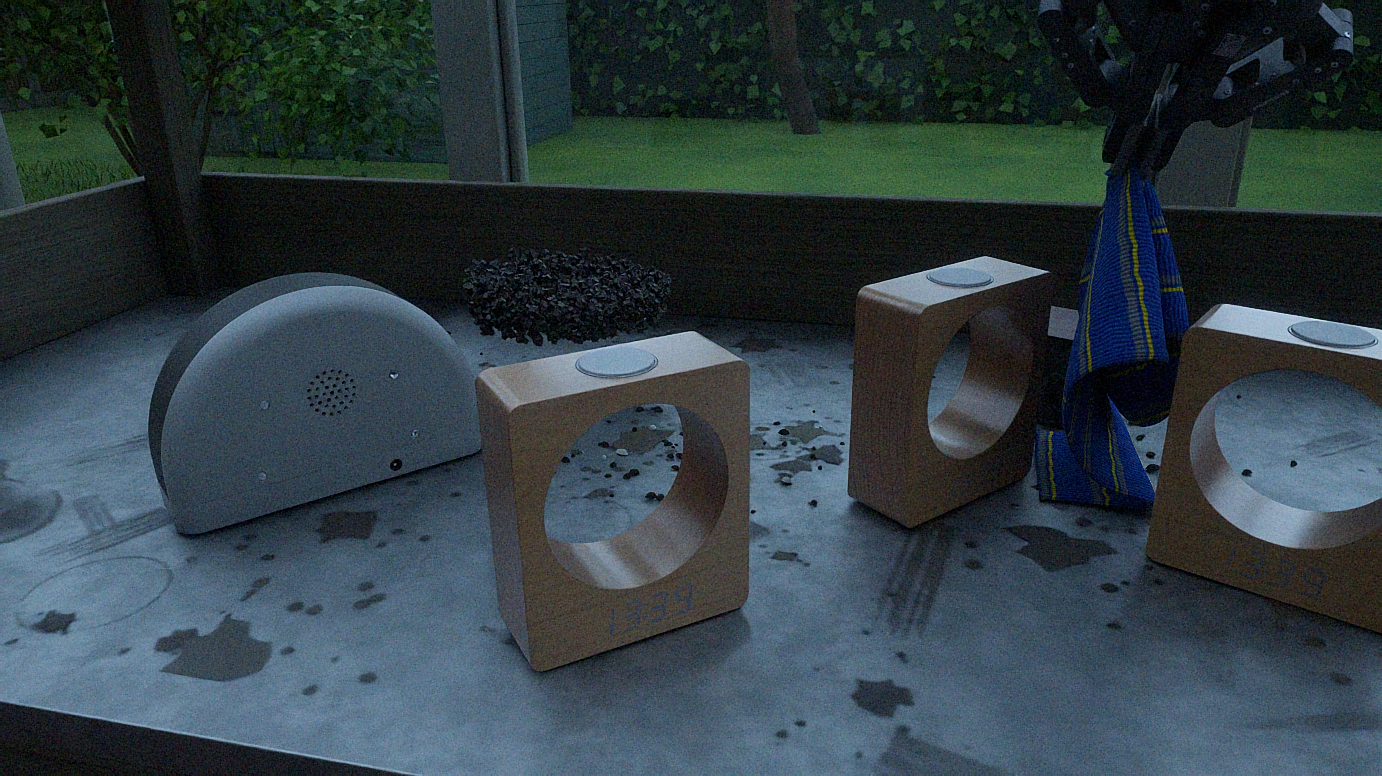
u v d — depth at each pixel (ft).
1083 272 1.862
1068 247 2.598
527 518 1.327
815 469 2.006
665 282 2.338
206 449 1.744
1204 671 1.414
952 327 1.679
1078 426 1.759
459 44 3.058
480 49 3.049
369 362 1.876
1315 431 2.142
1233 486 1.652
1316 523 1.582
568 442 1.319
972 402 1.943
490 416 1.341
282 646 1.493
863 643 1.482
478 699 1.378
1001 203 2.600
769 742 1.293
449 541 1.766
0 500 1.924
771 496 1.905
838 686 1.393
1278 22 1.319
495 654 1.469
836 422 2.213
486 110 3.117
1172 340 1.655
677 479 1.593
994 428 1.883
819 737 1.301
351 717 1.347
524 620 1.391
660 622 1.495
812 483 1.951
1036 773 1.238
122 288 3.009
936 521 1.810
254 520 1.844
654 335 2.766
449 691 1.394
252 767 1.313
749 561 1.694
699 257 2.844
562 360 1.411
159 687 1.409
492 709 1.358
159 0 2.904
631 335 2.772
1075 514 1.827
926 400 1.696
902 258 2.710
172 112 2.985
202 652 1.480
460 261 3.027
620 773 1.246
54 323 2.787
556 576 1.380
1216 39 1.335
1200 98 1.450
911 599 1.585
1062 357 2.115
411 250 3.052
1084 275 1.862
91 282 2.898
